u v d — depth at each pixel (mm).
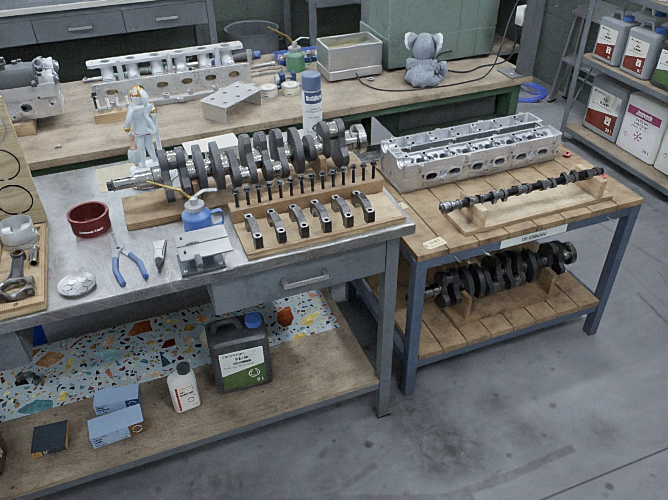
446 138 2249
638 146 3395
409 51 2417
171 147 2032
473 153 2081
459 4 2379
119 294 1398
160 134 2008
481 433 2070
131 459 1790
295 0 4453
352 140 1753
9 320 1332
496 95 2528
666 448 2011
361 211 1647
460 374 2285
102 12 3395
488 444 2034
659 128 3233
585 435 2057
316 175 1786
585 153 3692
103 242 1565
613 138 3562
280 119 2089
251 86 2169
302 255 1533
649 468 1953
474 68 2439
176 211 1639
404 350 2096
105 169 1879
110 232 1601
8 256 1498
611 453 1999
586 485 1908
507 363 2326
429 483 1921
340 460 1994
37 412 1926
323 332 2197
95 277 1449
